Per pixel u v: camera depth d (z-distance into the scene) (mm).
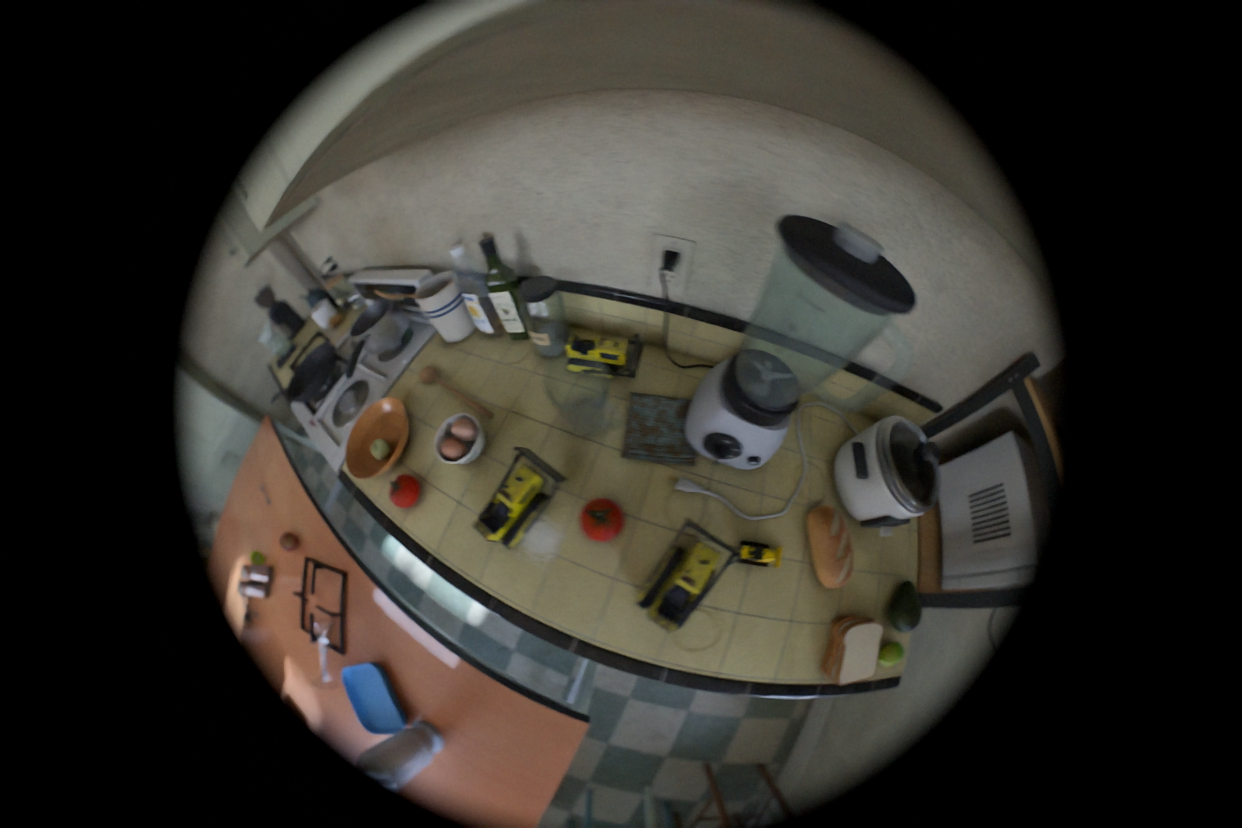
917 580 290
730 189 274
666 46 56
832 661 230
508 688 290
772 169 227
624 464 452
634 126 236
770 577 340
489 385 545
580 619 319
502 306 513
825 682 223
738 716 661
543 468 382
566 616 321
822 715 517
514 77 91
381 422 481
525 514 373
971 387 275
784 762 441
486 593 332
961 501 287
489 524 347
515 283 495
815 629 281
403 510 393
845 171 182
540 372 560
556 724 257
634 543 382
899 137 69
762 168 231
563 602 333
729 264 375
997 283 131
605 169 302
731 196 282
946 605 190
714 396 375
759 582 338
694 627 309
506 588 339
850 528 365
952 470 338
